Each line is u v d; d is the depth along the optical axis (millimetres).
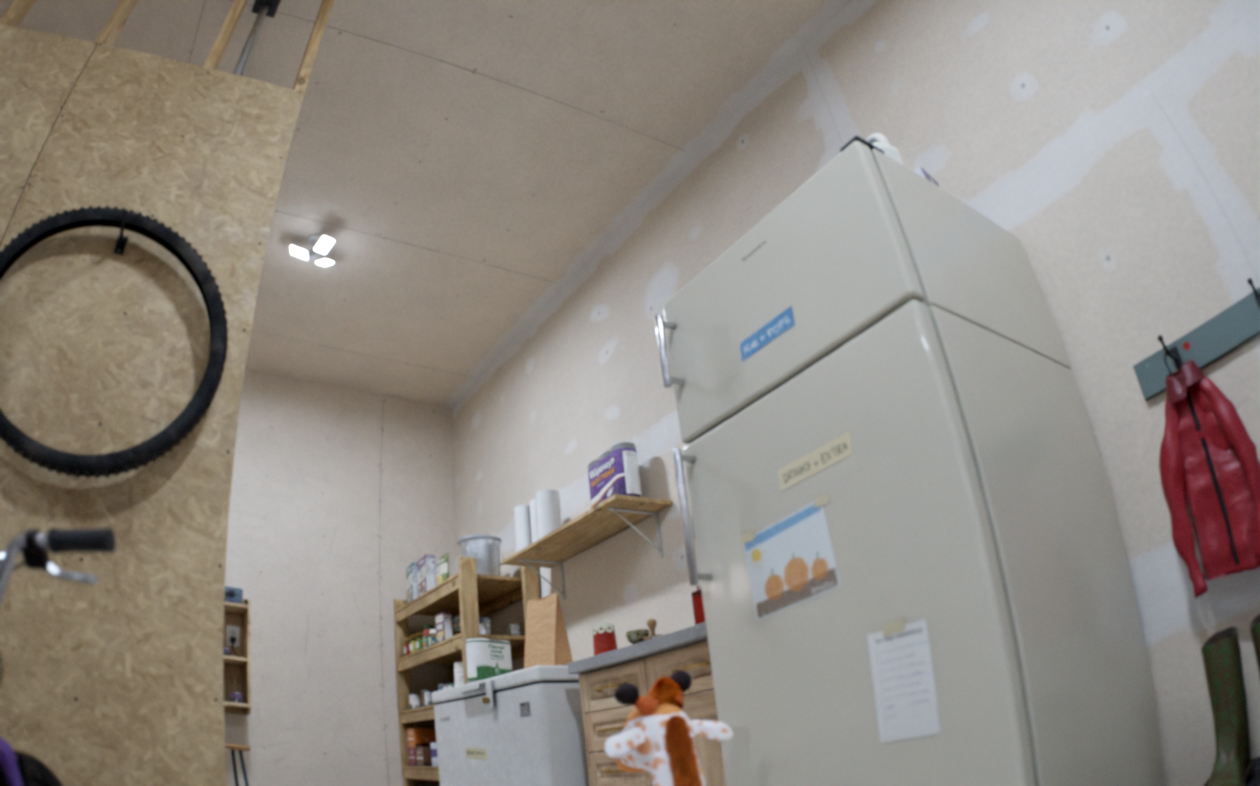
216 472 1530
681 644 2097
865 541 1411
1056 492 1452
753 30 3005
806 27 3000
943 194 1794
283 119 2054
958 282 1593
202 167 1827
